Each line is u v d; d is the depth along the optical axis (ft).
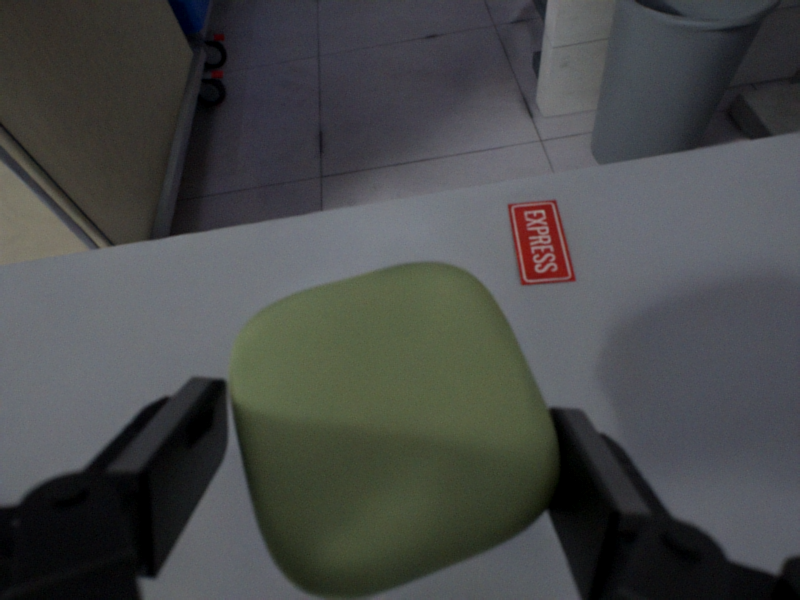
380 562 0.306
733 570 0.255
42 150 2.609
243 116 5.093
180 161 4.062
